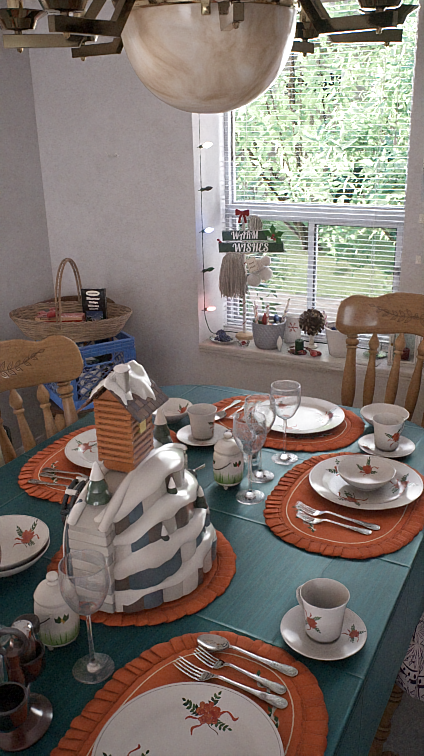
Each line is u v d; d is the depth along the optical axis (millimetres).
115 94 3133
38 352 2137
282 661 1185
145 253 3333
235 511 1644
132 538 1268
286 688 1127
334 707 1098
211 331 3431
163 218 3227
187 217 3168
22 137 3306
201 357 3380
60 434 2064
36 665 1076
